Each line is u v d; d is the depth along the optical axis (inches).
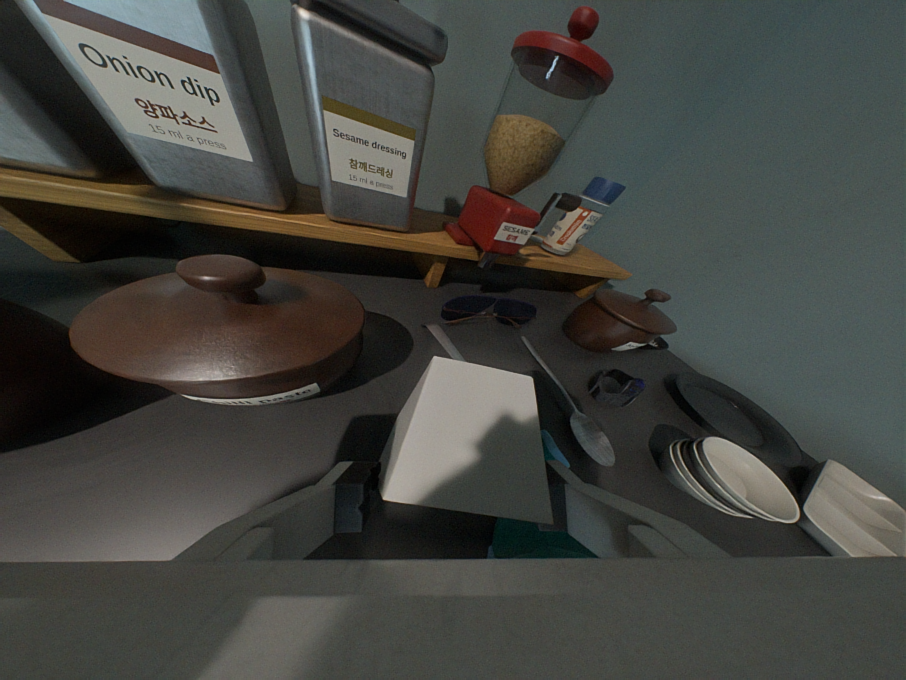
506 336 12.30
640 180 17.55
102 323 3.72
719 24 10.80
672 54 11.39
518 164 8.22
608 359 13.38
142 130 5.89
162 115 5.73
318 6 5.04
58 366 4.53
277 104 9.99
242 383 4.21
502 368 10.30
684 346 16.46
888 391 10.20
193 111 5.77
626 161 15.92
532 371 10.71
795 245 12.06
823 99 11.07
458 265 17.89
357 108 6.38
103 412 5.37
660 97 12.93
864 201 10.37
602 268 16.16
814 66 11.21
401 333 10.22
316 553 4.62
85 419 5.19
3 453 4.49
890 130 9.77
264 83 6.73
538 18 9.46
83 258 8.41
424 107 6.71
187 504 4.64
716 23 10.75
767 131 12.59
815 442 11.95
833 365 11.34
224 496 4.87
